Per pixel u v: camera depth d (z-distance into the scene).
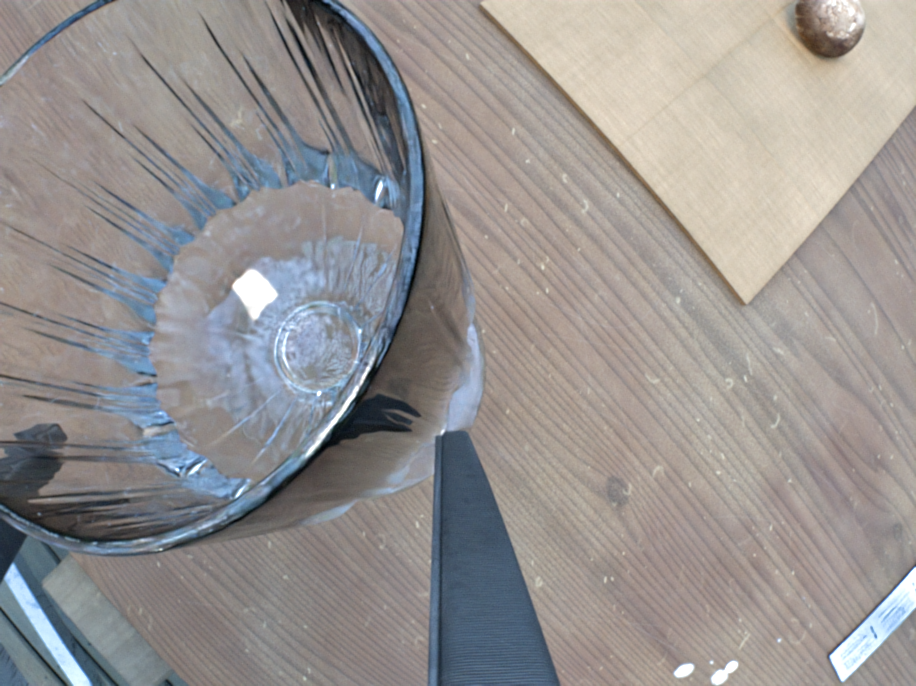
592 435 0.298
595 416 0.299
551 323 0.300
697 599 0.299
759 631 0.302
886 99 0.335
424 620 0.282
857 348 0.321
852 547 0.313
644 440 0.301
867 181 0.331
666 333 0.307
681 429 0.304
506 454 0.292
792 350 0.315
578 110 0.310
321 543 0.279
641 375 0.303
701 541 0.301
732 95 0.318
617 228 0.308
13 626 0.935
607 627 0.292
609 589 0.294
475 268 0.297
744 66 0.321
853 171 0.326
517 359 0.296
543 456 0.295
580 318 0.302
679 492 0.302
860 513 0.315
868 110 0.332
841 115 0.328
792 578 0.306
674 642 0.296
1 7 0.276
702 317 0.310
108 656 0.291
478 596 0.069
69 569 0.292
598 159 0.309
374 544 0.282
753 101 0.320
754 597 0.303
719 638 0.299
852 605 0.310
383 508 0.284
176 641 0.266
